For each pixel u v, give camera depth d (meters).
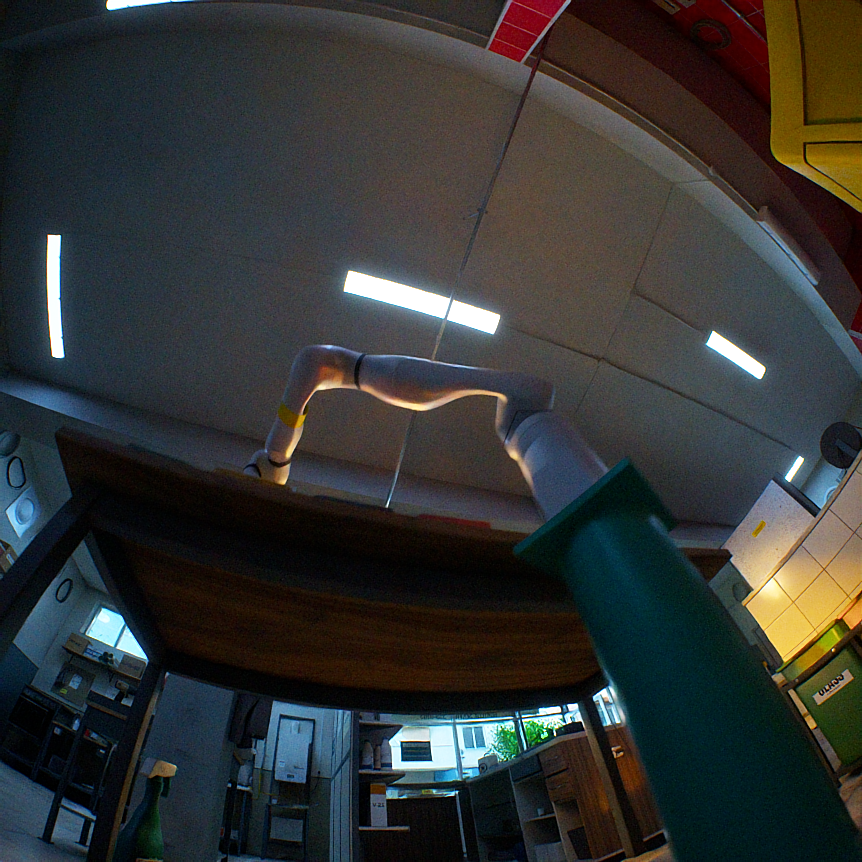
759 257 2.661
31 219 1.632
